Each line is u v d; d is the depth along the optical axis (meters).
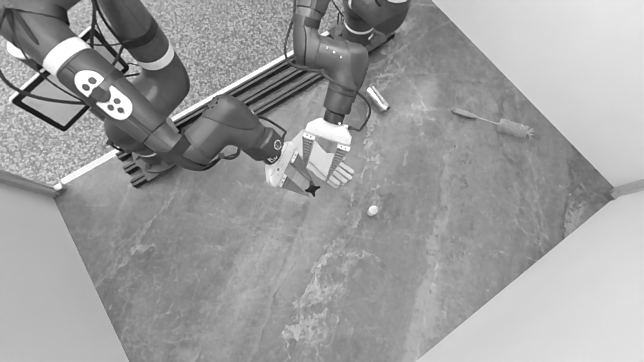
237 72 2.452
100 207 1.227
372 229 1.216
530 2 1.155
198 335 1.103
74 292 1.036
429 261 1.185
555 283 0.959
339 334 1.110
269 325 1.115
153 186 1.254
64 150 2.251
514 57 1.331
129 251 1.181
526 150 1.319
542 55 1.226
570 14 1.068
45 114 0.774
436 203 1.249
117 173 1.267
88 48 0.606
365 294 1.149
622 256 0.861
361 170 1.284
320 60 0.790
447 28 1.491
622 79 1.044
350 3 1.089
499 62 1.407
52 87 0.752
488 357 0.837
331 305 1.137
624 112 1.094
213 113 0.670
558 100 1.272
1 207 0.970
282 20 2.599
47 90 0.746
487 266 1.183
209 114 0.672
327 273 1.168
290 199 1.246
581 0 1.019
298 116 1.350
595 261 0.926
